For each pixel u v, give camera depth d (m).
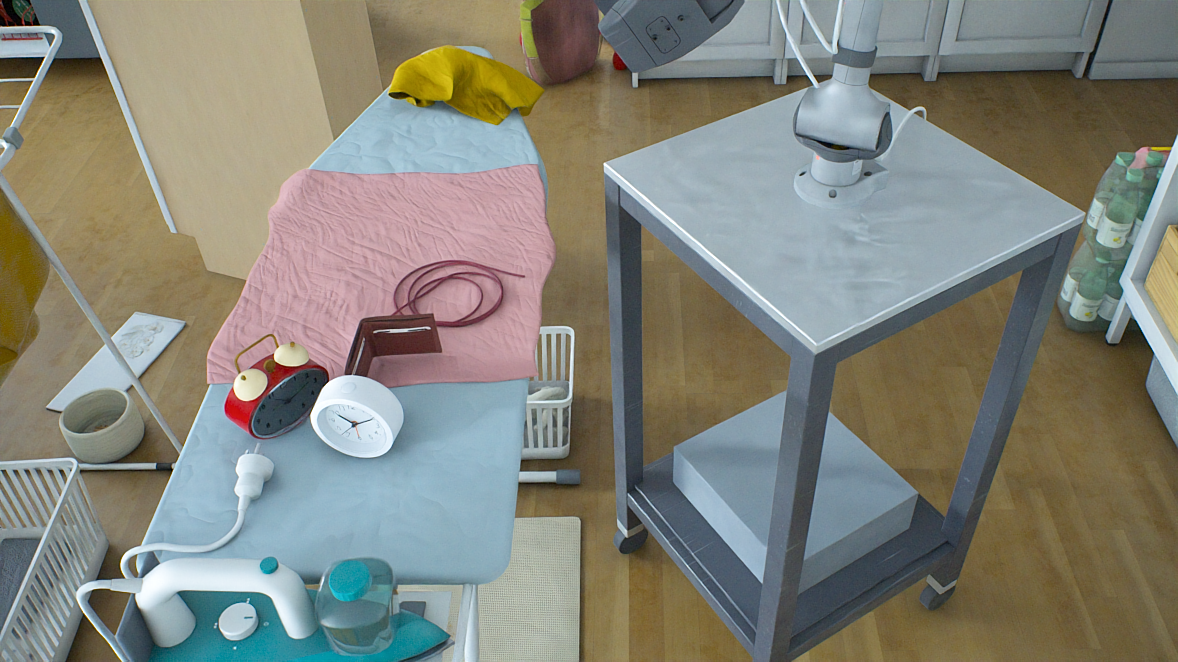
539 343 2.537
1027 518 2.089
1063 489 2.141
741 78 3.488
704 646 1.902
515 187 1.485
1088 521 2.078
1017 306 1.446
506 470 1.090
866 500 1.740
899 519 1.768
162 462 2.292
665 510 1.866
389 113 1.659
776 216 1.351
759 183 1.409
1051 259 1.361
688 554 1.806
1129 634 1.888
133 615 0.879
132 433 2.294
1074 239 1.356
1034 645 1.878
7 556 2.084
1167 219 2.201
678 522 1.845
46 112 3.495
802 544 1.446
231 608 0.926
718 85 3.458
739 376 2.424
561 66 3.465
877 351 2.470
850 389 2.379
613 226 1.515
